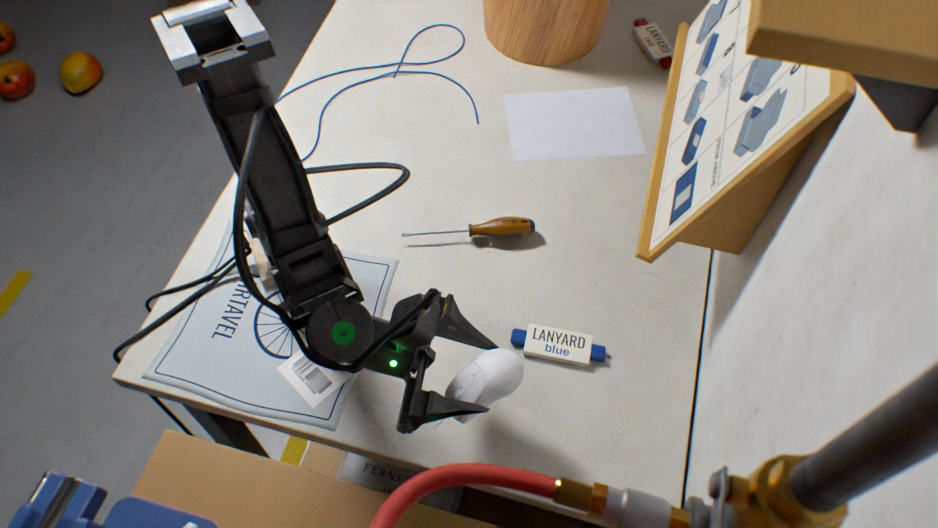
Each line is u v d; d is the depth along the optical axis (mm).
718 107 831
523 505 1455
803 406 534
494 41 1226
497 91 1181
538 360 918
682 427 871
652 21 1277
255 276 985
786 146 651
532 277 986
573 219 1040
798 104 651
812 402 519
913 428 216
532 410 882
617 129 1135
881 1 373
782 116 670
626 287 978
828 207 586
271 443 1778
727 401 749
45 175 2238
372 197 759
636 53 1232
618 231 1029
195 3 660
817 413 505
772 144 667
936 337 374
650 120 1147
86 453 1764
